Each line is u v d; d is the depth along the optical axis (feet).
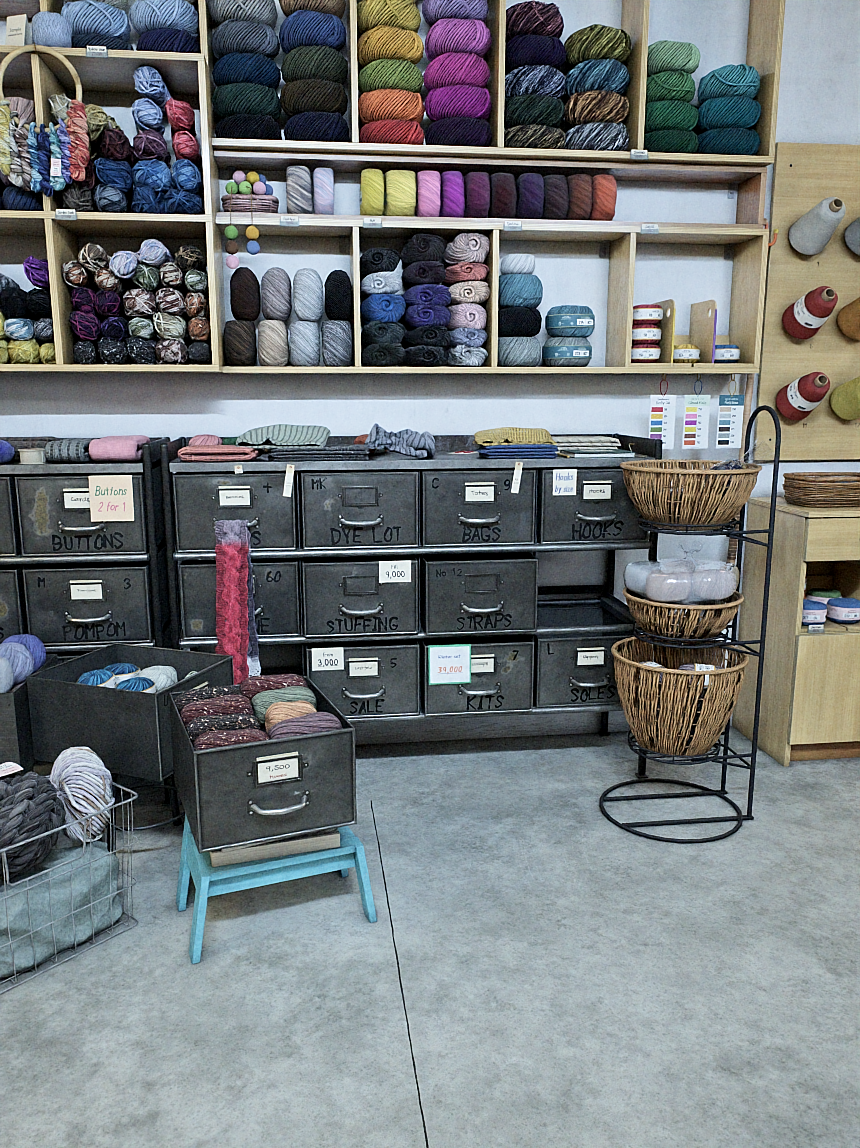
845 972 6.335
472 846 8.099
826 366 10.138
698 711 8.027
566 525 8.868
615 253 9.476
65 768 6.788
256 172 9.070
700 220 9.729
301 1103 5.177
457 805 8.902
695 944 6.658
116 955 6.540
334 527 8.568
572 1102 5.180
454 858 7.891
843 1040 5.671
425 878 7.568
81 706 7.271
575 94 8.823
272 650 10.086
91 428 9.364
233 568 8.375
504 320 9.168
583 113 8.811
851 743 10.004
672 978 6.273
